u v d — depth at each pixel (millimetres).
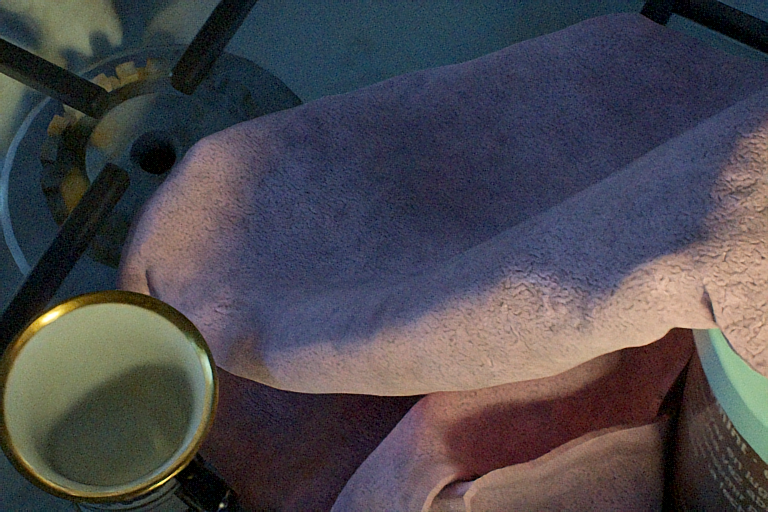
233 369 494
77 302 482
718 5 551
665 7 551
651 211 363
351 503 445
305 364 457
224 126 568
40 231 565
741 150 361
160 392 509
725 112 376
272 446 507
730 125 368
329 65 591
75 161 563
